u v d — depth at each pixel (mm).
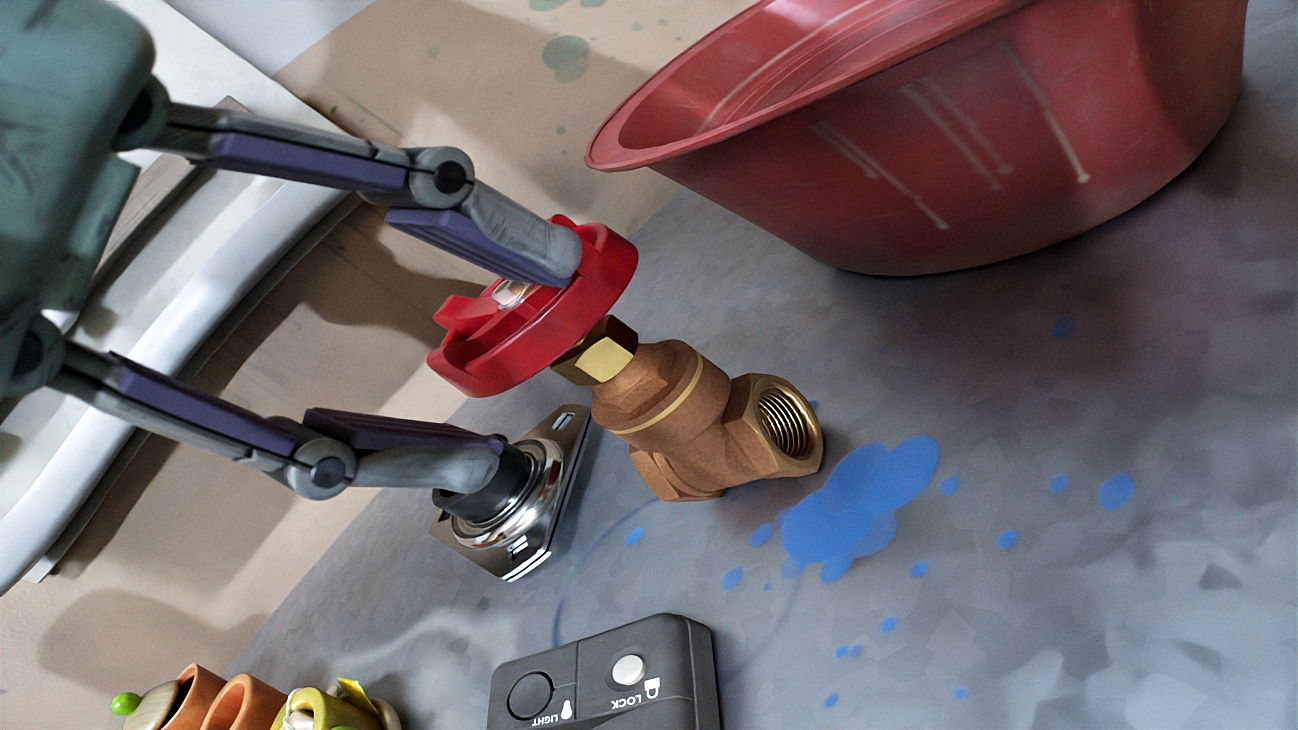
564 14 445
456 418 444
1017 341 187
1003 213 189
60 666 362
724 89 340
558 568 251
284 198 317
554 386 378
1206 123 167
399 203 105
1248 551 101
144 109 58
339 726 197
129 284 345
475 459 125
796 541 187
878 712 130
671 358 191
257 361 406
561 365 182
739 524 209
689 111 327
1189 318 148
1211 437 123
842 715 135
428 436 117
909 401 200
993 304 205
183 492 393
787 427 215
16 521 273
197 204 356
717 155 198
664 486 208
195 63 332
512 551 263
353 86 396
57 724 366
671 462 206
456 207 109
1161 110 156
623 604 213
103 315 340
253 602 424
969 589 141
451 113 429
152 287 353
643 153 215
